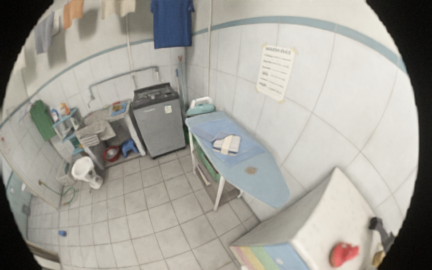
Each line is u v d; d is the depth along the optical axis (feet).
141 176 4.802
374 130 0.516
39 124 1.818
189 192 4.433
